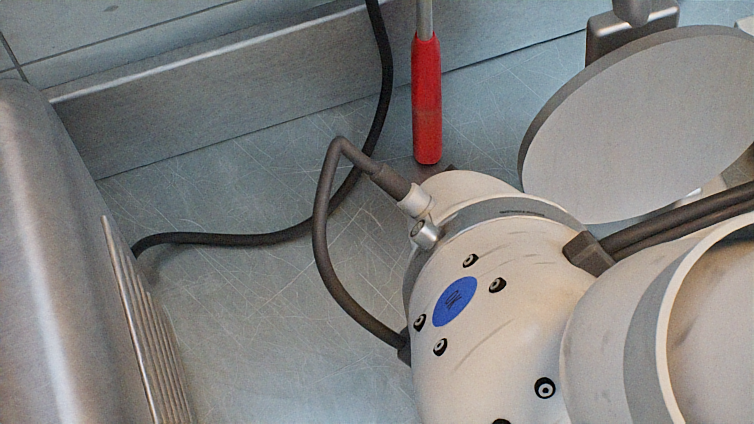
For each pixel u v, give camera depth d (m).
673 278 0.311
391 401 0.759
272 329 0.782
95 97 0.749
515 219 0.465
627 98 0.615
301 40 0.765
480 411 0.403
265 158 0.831
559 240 0.451
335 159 0.495
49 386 0.457
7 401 0.456
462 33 0.815
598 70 0.595
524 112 0.835
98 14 0.734
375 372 0.767
